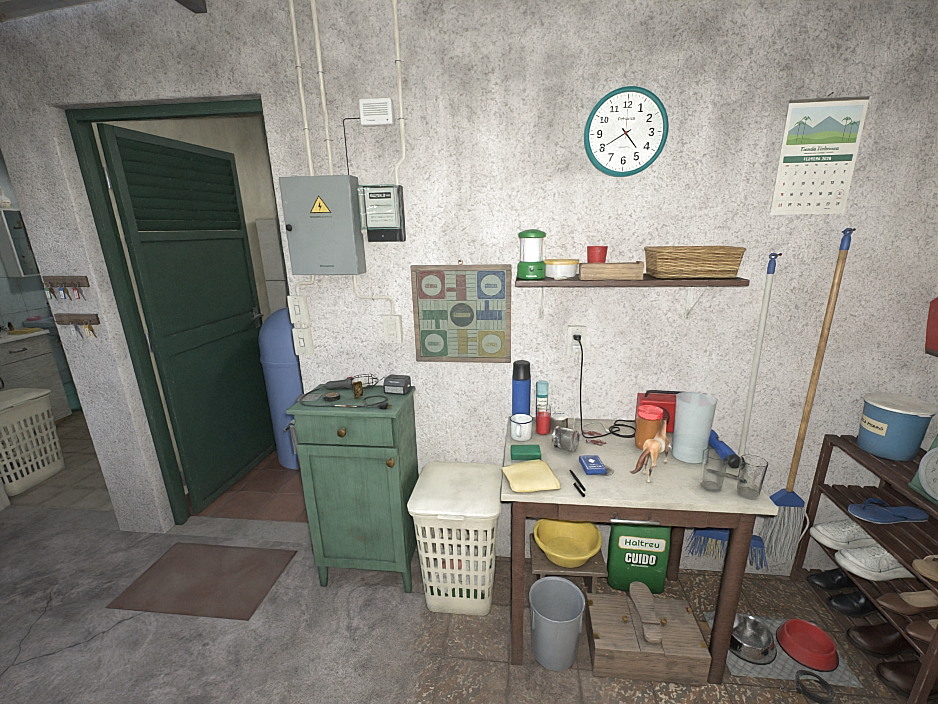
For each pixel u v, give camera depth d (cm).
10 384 326.2
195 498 240.4
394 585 193.6
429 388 187.3
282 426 280.4
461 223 165.3
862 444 159.7
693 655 144.8
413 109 155.4
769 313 162.5
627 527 178.5
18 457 265.4
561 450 157.5
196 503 241.3
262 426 300.2
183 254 230.0
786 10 135.2
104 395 207.5
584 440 164.4
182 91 162.4
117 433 213.4
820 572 181.2
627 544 180.7
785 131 143.9
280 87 158.2
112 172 190.7
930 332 152.7
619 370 175.5
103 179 190.0
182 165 228.3
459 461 196.4
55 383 357.6
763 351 166.9
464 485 174.0
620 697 146.1
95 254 190.0
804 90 140.8
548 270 155.2
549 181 157.5
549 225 162.0
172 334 224.5
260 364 296.3
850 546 168.4
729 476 138.3
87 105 171.1
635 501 128.1
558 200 159.0
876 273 154.4
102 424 212.8
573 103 149.3
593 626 155.9
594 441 161.9
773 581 192.0
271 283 314.0
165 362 218.7
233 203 268.1
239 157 291.7
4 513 248.7
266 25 152.7
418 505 163.0
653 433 152.6
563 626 147.2
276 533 228.1
